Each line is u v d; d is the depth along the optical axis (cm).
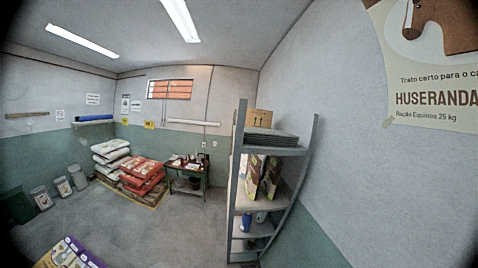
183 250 71.0
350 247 13.1
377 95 17.9
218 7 55.3
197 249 80.1
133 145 189.5
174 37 90.8
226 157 234.2
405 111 8.6
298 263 29.8
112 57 72.2
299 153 49.3
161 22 56.8
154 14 42.1
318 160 47.7
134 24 40.8
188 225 116.3
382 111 16.6
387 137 14.8
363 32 15.3
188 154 208.7
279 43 107.0
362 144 24.4
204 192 180.1
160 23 57.7
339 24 24.8
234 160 44.4
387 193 10.9
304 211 47.0
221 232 120.4
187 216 134.0
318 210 37.6
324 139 45.6
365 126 23.6
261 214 72.4
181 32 85.1
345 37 24.8
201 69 194.1
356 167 25.4
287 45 86.4
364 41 16.7
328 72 41.5
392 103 12.7
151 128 194.6
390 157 13.0
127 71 150.3
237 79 210.0
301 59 65.5
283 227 60.8
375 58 15.1
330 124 42.3
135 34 55.9
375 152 18.7
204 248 84.9
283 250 48.4
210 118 215.4
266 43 112.8
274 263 49.3
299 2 40.1
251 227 68.6
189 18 68.9
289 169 74.8
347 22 20.0
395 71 9.4
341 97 35.2
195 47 125.7
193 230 110.2
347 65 28.8
